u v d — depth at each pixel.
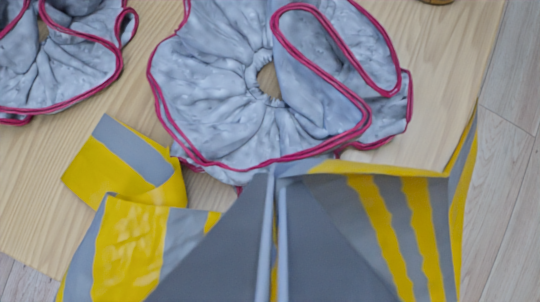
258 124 0.237
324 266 0.056
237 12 0.228
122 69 0.264
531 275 0.955
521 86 0.940
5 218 0.273
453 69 0.246
